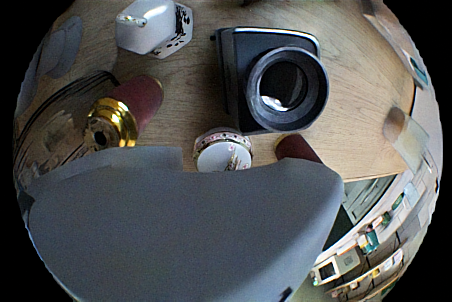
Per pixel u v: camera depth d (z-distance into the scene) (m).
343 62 0.160
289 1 0.116
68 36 0.076
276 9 0.124
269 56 0.071
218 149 0.164
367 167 0.302
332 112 0.207
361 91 0.186
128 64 0.146
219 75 0.164
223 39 0.113
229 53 0.104
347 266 0.863
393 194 0.524
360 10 0.097
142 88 0.125
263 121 0.094
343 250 0.795
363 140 0.247
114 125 0.091
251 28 0.077
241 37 0.082
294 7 0.120
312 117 0.095
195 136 0.212
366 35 0.125
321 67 0.074
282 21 0.133
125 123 0.096
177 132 0.206
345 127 0.225
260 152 0.237
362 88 0.182
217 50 0.141
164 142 0.212
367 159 0.283
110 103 0.089
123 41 0.083
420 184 0.433
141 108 0.114
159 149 0.086
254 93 0.091
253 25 0.137
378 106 0.202
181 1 0.112
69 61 0.107
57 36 0.052
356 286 0.660
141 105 0.115
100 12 0.089
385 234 0.723
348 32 0.131
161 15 0.077
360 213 0.714
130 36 0.080
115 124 0.092
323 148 0.246
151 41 0.090
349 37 0.135
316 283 1.044
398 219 0.621
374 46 0.134
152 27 0.080
